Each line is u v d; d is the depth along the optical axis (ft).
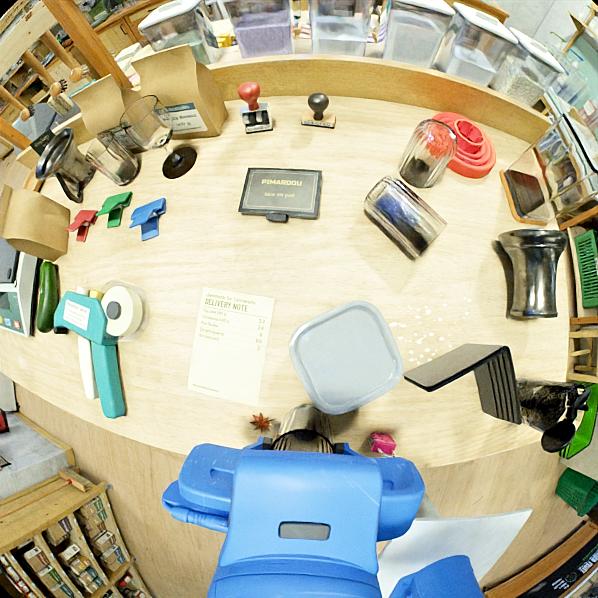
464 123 1.077
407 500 0.447
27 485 2.082
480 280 1.109
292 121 1.248
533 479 3.367
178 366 1.127
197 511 0.434
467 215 1.148
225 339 1.130
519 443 0.994
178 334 1.143
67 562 1.569
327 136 1.226
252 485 0.288
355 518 0.272
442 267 1.125
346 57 0.971
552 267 0.805
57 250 1.148
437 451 1.028
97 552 2.710
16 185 5.054
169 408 1.106
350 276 1.138
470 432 1.028
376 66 0.983
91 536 2.705
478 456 1.007
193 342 1.136
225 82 1.127
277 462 0.311
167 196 1.229
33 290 1.168
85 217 1.194
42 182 1.358
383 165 1.193
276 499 0.281
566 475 3.095
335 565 0.235
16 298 1.027
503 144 1.193
